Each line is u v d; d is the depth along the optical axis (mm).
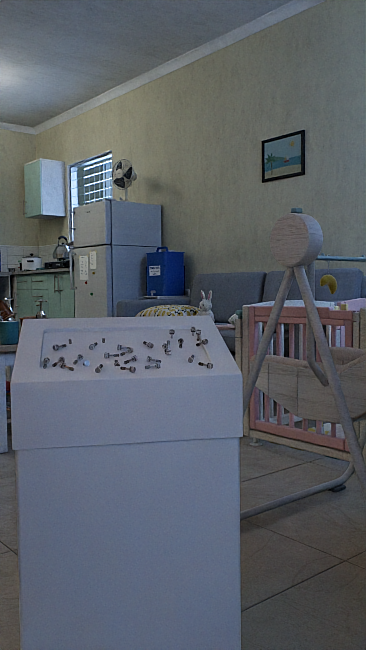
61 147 6714
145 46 4771
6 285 6513
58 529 868
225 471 909
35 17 4243
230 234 4687
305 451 2474
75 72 5322
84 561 877
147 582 895
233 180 4637
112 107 5890
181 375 889
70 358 938
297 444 2398
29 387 849
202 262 4956
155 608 899
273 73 4281
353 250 3828
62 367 886
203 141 4884
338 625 1197
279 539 1610
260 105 4389
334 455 2261
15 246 7061
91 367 898
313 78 4013
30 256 6608
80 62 5090
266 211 4387
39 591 867
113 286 5033
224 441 906
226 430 904
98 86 5694
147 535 892
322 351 1291
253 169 4470
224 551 915
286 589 1346
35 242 7221
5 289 6538
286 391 1555
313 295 1397
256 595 1318
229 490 911
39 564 865
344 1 3803
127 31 4490
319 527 1688
